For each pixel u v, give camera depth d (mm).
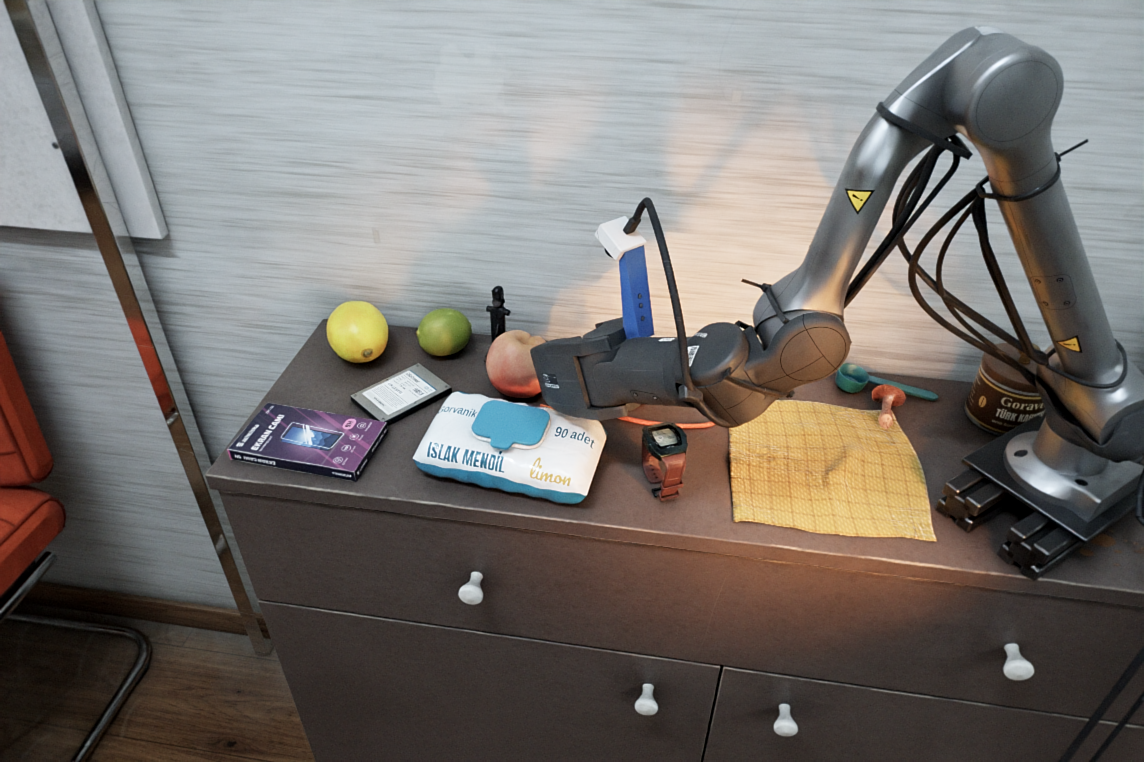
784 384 674
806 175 895
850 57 816
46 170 1025
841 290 639
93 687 1531
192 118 971
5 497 1257
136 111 977
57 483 1442
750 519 817
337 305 1106
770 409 962
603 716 1033
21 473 1242
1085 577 767
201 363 1211
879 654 874
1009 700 886
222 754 1429
